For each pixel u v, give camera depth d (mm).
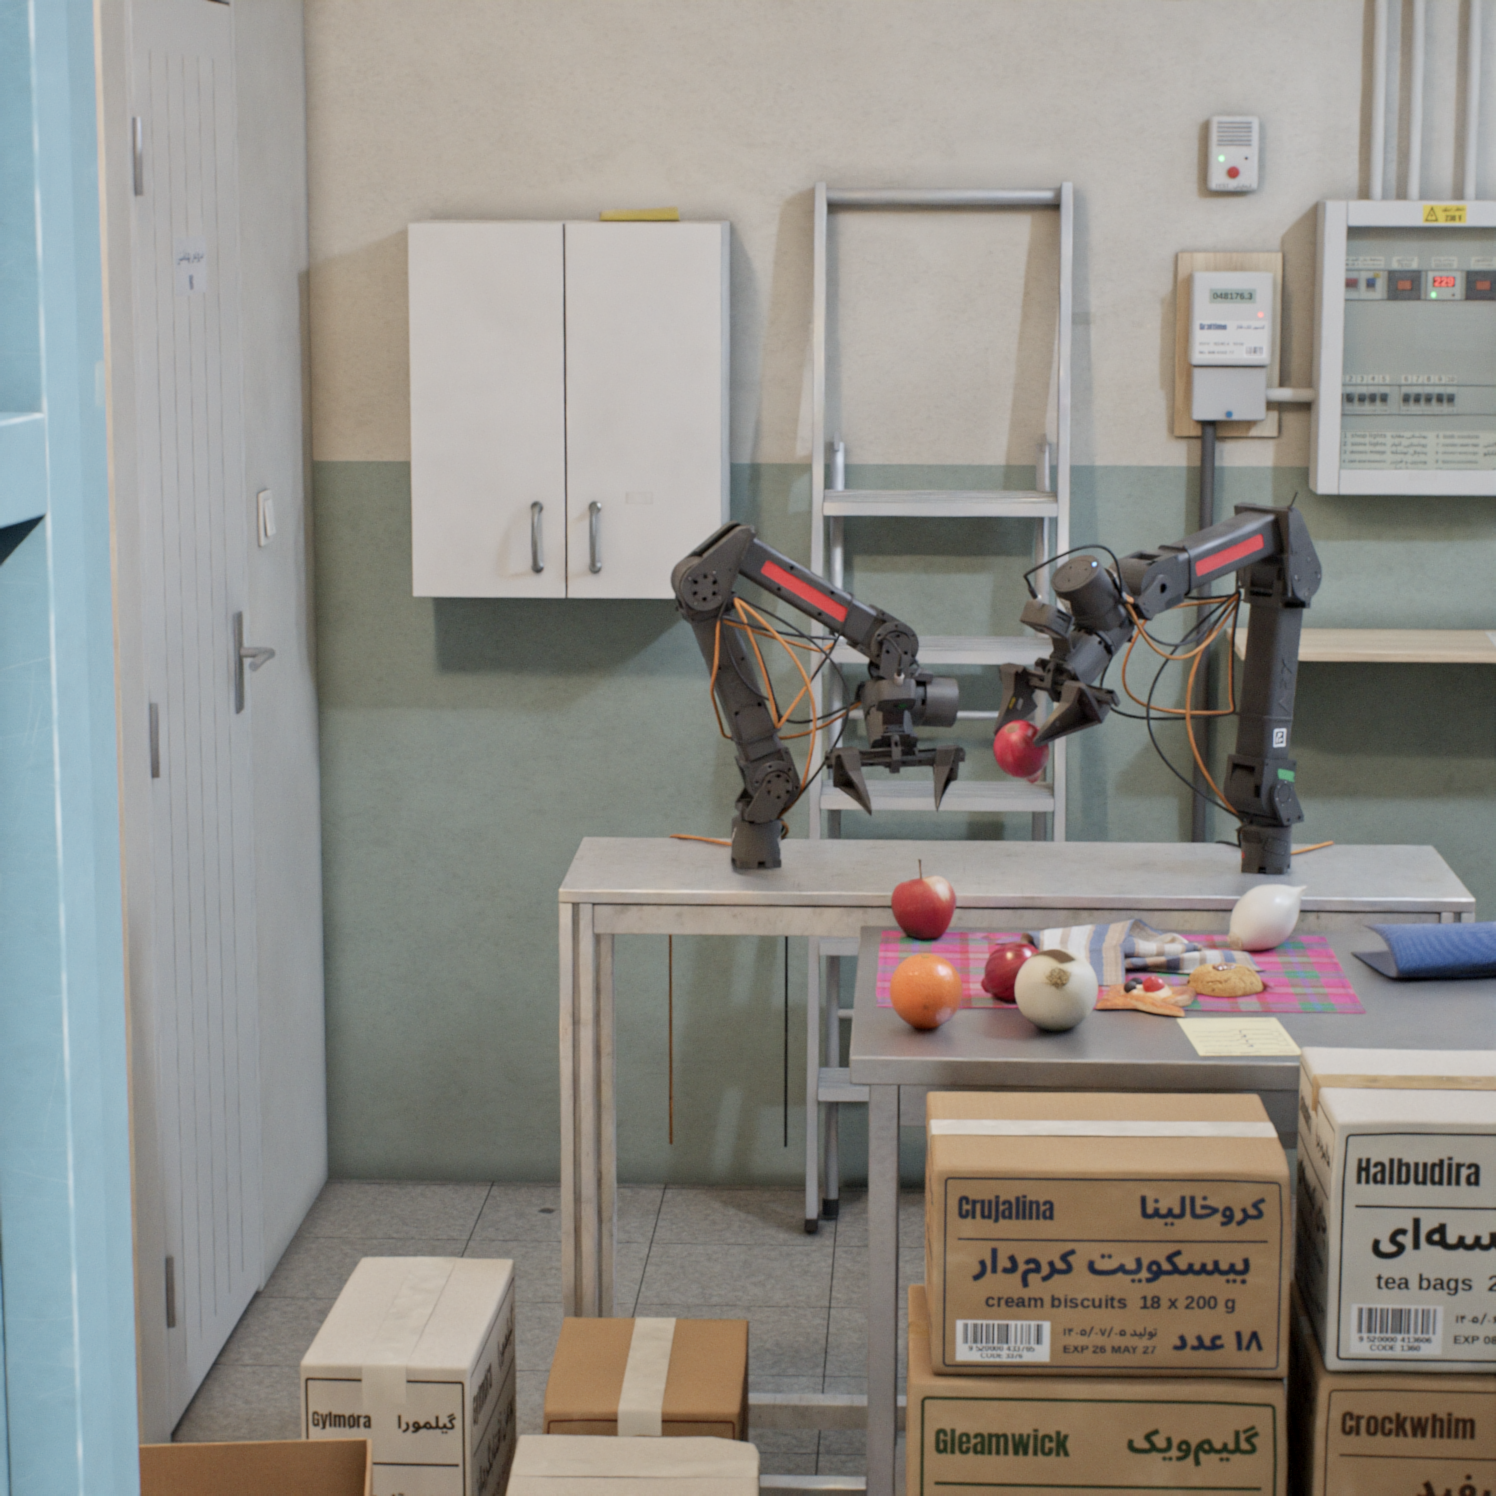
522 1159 5822
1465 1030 3498
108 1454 1408
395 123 5532
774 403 5579
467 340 5347
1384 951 3837
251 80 5080
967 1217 3060
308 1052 5643
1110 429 5559
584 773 5701
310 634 5622
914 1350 3154
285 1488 3329
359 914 5762
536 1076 5795
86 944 1364
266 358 5219
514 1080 5798
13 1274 1364
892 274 5534
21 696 1323
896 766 4079
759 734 4104
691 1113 5793
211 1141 4864
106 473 1553
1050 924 3991
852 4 5464
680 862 4166
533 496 5384
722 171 5519
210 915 4845
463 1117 5814
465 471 5383
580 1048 4040
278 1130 5382
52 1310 1365
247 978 5119
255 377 5134
